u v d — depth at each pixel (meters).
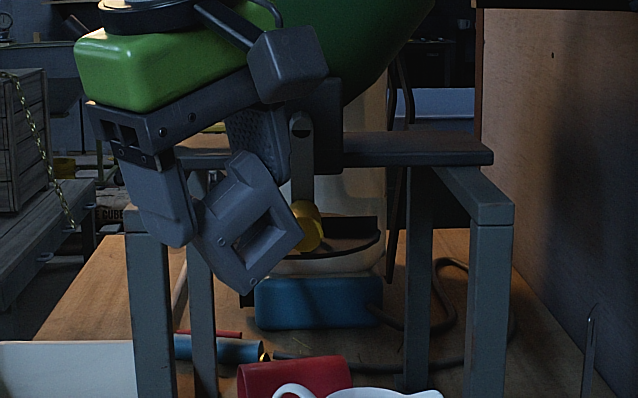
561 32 1.050
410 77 11.233
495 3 0.775
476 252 0.539
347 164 0.635
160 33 0.386
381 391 0.643
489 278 0.543
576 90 1.003
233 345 0.960
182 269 1.251
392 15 0.583
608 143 0.903
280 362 0.786
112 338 1.044
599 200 0.935
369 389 0.647
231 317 1.114
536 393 0.888
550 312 1.125
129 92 0.383
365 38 0.588
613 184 0.891
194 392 0.902
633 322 0.838
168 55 0.387
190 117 0.405
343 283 1.051
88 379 0.846
